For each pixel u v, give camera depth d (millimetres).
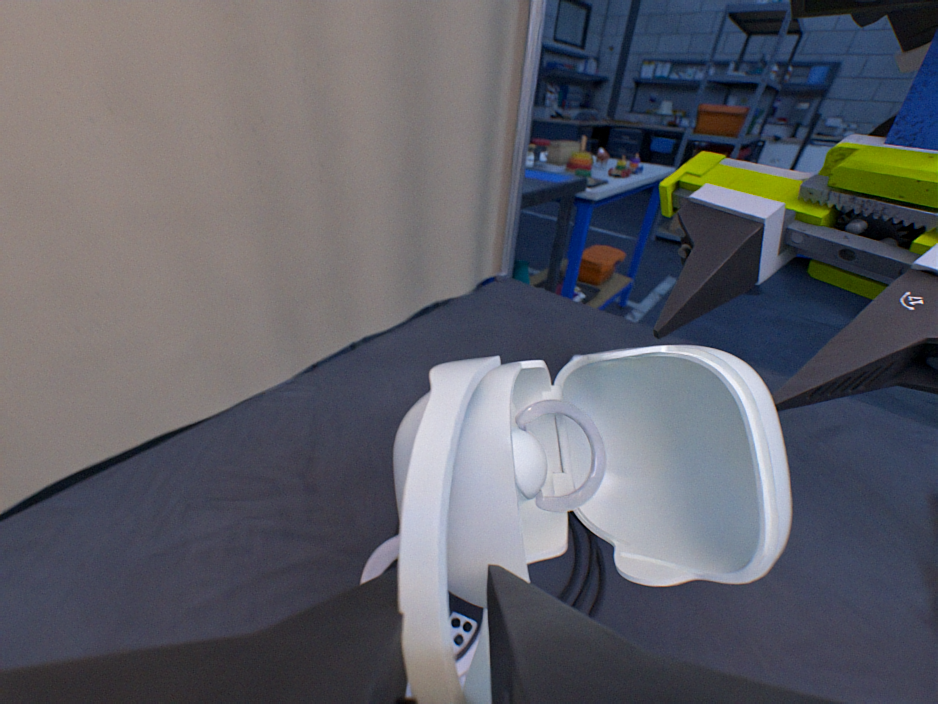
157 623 301
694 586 349
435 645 53
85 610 305
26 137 295
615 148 5938
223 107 375
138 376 415
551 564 358
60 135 306
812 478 463
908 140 139
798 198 169
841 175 149
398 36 497
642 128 5627
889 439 529
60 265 337
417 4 506
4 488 363
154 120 341
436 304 1003
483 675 82
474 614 210
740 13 3059
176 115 352
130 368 407
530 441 135
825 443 515
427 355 628
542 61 5125
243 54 375
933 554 390
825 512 424
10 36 271
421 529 57
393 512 392
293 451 448
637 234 4009
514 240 863
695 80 5375
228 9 353
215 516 376
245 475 417
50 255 330
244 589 324
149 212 363
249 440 458
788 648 313
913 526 416
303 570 340
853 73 4635
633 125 5636
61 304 347
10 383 343
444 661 53
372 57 480
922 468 488
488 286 870
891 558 384
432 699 55
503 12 627
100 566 332
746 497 127
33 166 303
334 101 470
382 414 508
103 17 297
